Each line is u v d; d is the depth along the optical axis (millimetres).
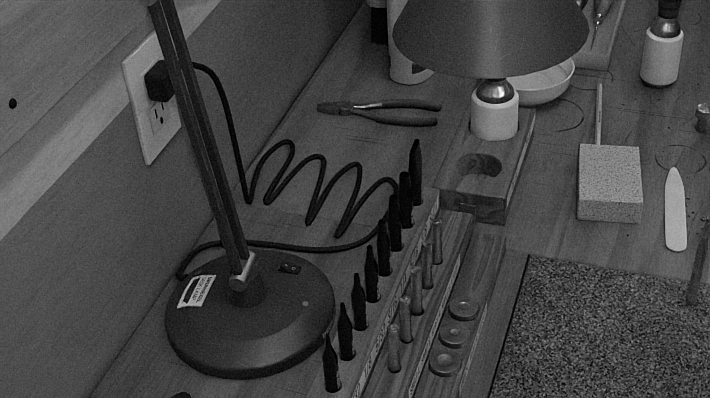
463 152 1085
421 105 1228
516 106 1090
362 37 1393
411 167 926
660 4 1177
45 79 722
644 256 990
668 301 937
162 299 982
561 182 1096
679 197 1055
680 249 989
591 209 1029
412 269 852
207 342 896
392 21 1231
